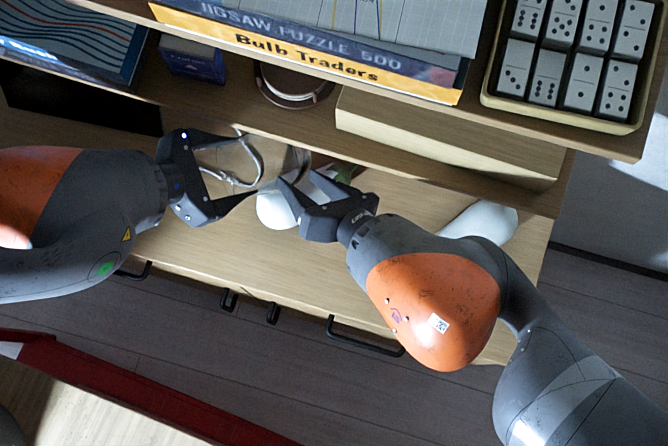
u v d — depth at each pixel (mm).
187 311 2184
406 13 694
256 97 1087
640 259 2071
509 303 1044
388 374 2159
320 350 2168
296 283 1392
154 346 2171
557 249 2185
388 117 1000
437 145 1010
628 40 758
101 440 1430
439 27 692
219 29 755
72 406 1438
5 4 1001
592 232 1946
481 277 989
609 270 2198
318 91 1076
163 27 804
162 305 2187
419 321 973
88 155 982
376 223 1062
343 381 2157
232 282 1393
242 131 1430
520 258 1397
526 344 943
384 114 1000
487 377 2158
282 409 2147
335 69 768
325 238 1112
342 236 1106
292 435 2137
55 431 1432
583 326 2177
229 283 1409
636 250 1994
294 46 741
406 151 1076
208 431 1993
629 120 773
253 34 742
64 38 995
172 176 1073
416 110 1001
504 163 993
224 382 2157
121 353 2169
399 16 694
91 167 962
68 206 924
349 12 694
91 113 1374
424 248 1012
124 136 1429
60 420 1435
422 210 1410
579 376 888
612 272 2197
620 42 757
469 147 994
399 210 1410
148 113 1347
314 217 1094
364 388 2154
